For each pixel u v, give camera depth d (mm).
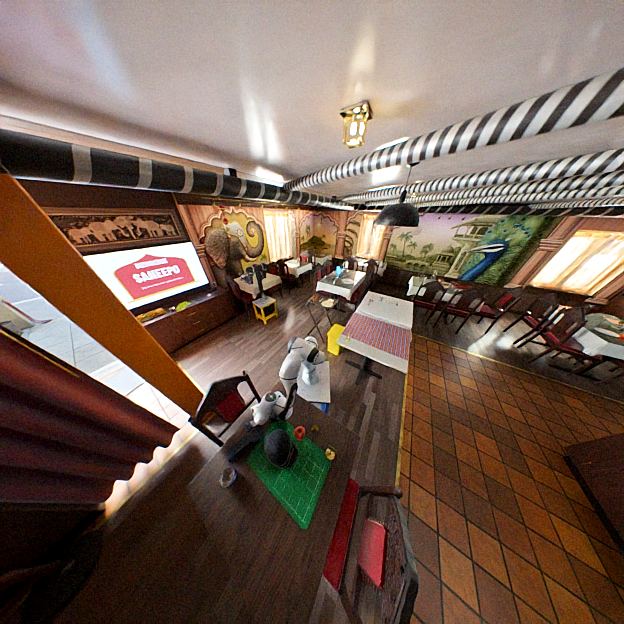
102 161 635
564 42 277
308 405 1085
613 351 1654
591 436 1459
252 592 517
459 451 1382
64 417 823
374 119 536
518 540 973
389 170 1118
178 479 1214
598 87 319
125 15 250
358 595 591
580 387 1910
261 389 1905
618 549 932
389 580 475
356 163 848
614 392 1848
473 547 955
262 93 425
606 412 1649
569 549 938
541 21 249
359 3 237
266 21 262
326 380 1379
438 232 3568
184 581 854
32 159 515
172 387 1215
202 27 270
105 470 1015
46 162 538
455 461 1323
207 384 1943
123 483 1182
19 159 498
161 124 563
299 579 539
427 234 3702
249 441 848
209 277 2826
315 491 728
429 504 1115
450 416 1641
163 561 905
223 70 354
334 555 714
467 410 1691
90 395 874
